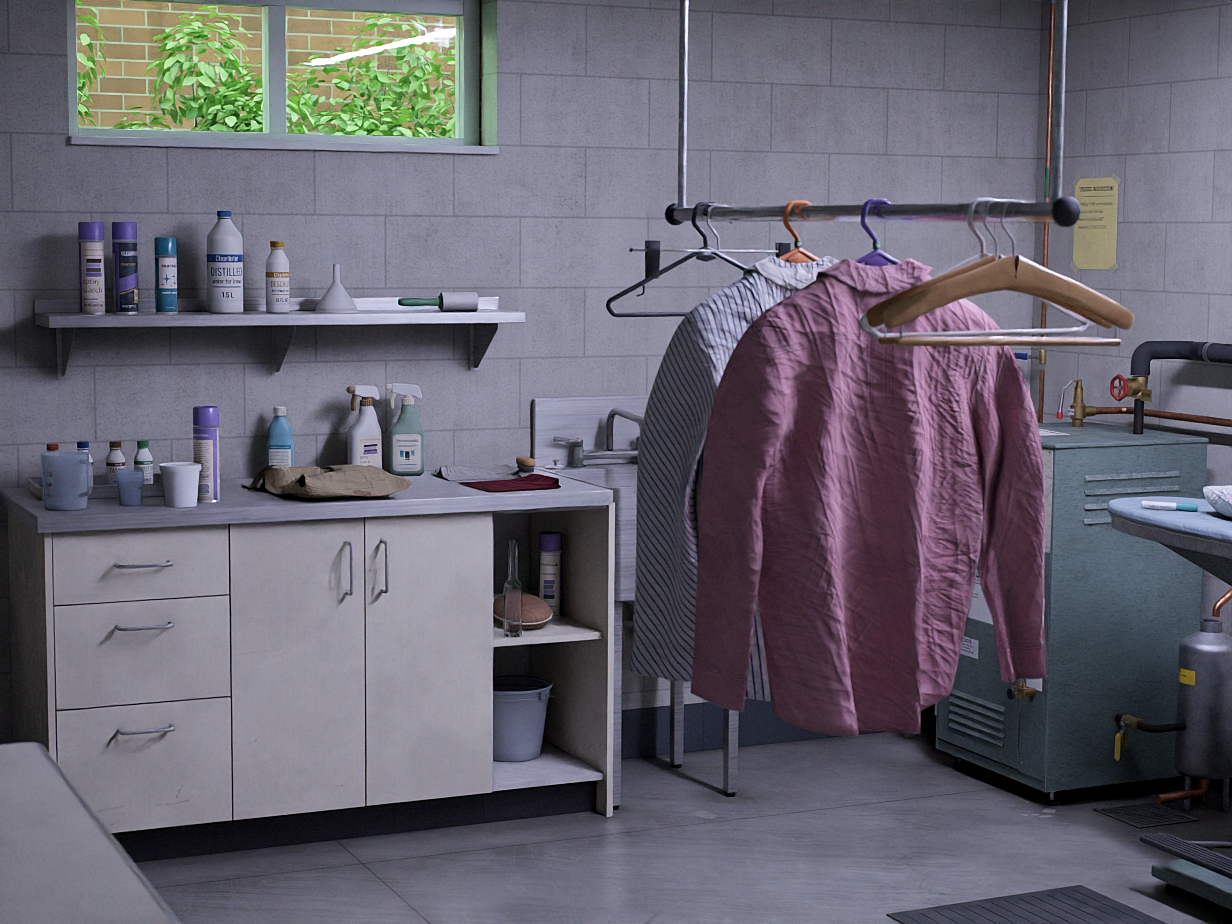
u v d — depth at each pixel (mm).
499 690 6136
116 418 5779
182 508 5300
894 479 3485
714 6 6381
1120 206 6525
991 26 6784
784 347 3392
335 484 5505
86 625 5231
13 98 5583
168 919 1980
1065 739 5977
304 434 5998
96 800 5285
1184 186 6252
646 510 3666
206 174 5810
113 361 5760
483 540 5637
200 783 5390
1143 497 5514
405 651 5579
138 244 5755
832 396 3418
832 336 3417
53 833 2256
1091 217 6655
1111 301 3200
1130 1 6445
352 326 6023
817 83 6550
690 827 5775
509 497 5622
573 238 6271
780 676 3447
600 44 6243
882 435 3485
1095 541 5949
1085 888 5252
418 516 5555
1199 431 6233
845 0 6560
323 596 5472
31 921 1971
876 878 5333
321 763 5516
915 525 3479
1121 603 6008
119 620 5263
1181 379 6297
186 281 5818
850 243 6655
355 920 4977
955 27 6730
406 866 5401
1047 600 5922
